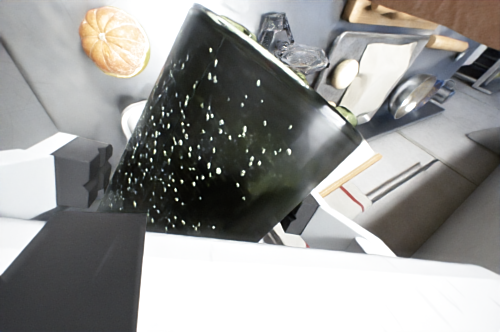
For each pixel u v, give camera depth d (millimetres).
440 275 52
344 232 76
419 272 50
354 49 524
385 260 51
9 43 219
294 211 85
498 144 945
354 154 392
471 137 1013
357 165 394
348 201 509
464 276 56
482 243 303
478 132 988
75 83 274
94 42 216
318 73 518
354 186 537
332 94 619
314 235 85
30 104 253
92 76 278
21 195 51
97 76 281
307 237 88
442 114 1180
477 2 120
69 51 248
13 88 233
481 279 58
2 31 211
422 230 565
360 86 616
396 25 507
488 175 818
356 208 492
